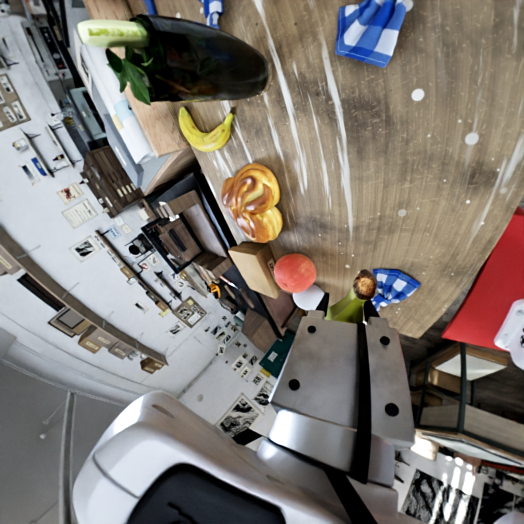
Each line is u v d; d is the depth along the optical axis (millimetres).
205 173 323
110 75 188
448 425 462
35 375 1024
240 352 3991
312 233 253
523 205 283
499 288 124
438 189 103
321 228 234
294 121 150
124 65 52
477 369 632
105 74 182
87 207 1562
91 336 1600
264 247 343
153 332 2624
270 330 868
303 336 96
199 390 3304
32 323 1147
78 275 1610
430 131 81
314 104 125
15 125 649
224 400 2983
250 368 3531
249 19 82
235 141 219
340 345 82
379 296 220
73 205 1422
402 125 92
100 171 1243
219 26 96
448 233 116
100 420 1373
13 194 856
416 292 182
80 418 1147
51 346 1323
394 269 187
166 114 250
